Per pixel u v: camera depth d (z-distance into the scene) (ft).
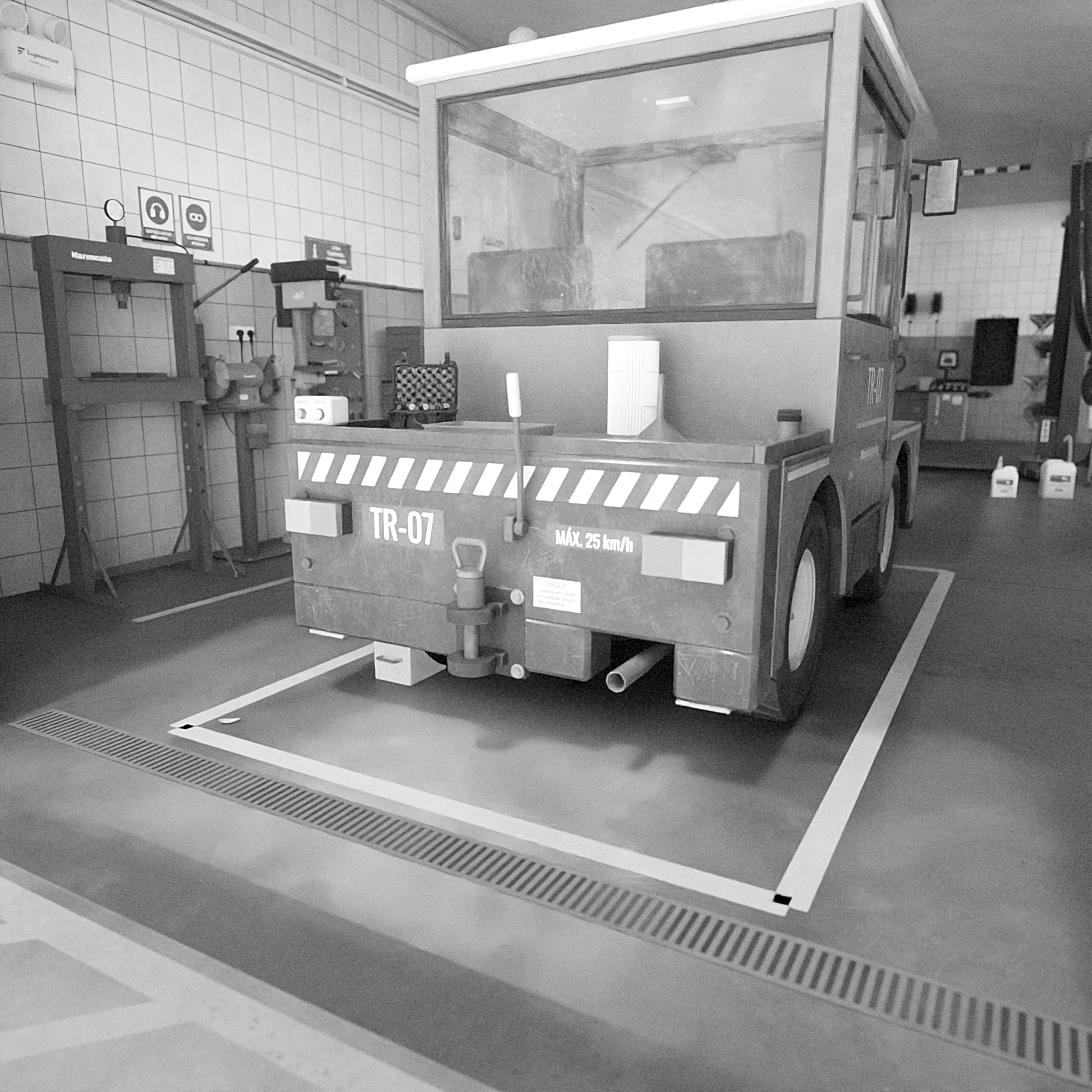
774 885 5.783
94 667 9.964
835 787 7.146
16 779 7.230
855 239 46.081
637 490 6.643
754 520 6.244
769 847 6.247
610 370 8.232
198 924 5.350
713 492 6.354
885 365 10.436
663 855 6.140
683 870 5.950
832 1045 4.404
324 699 9.025
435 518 7.618
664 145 11.702
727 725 8.402
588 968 4.972
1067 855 6.146
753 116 10.542
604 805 6.846
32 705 8.827
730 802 6.899
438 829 6.462
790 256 8.105
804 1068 4.258
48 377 13.294
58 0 12.839
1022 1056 4.326
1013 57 22.442
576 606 7.082
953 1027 4.520
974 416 44.837
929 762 7.615
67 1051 4.341
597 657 7.273
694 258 8.519
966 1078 4.196
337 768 7.457
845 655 10.488
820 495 9.353
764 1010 4.647
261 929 5.306
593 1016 4.601
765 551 6.323
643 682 9.554
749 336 8.273
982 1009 4.644
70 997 4.717
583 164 12.408
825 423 8.075
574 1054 4.343
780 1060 4.308
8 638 11.022
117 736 8.082
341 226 18.413
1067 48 21.781
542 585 7.205
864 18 7.444
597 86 9.456
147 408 14.834
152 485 15.070
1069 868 5.984
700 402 8.617
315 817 6.629
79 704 8.860
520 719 8.530
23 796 6.942
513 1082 4.170
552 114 10.499
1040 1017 4.584
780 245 8.105
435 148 9.573
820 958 5.056
